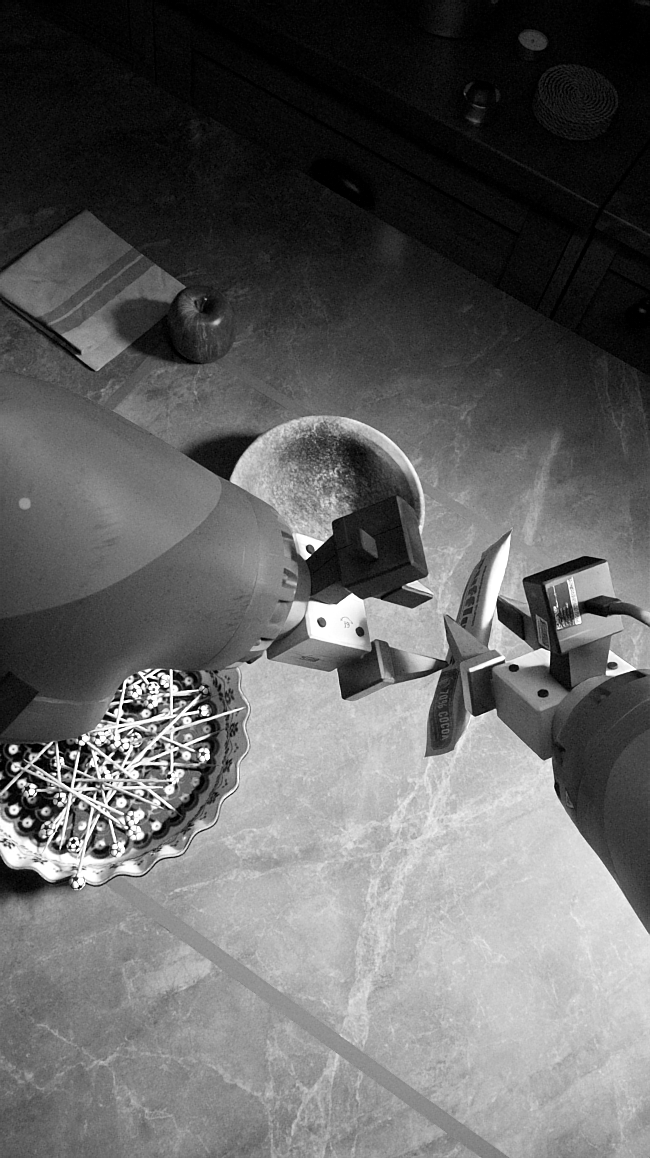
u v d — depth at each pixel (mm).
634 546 1092
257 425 1100
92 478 418
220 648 499
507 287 1376
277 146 1429
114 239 1181
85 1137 794
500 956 891
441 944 889
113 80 1298
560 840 942
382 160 1341
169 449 476
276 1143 809
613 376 1191
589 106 1200
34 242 1170
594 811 489
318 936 880
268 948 870
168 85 1447
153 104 1289
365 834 922
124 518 428
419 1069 844
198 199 1230
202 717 934
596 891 926
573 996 885
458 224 1351
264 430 1099
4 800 888
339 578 534
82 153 1238
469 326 1197
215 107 1439
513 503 1097
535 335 1204
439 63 1243
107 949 855
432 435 1123
